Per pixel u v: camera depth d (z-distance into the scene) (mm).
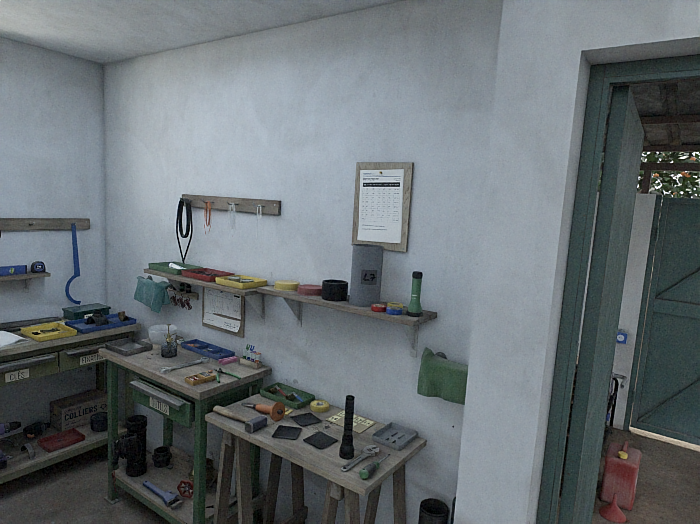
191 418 2173
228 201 2539
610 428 3860
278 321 2420
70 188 3099
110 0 2071
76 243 3120
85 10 2208
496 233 1298
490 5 1704
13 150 2818
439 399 1933
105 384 3455
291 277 2347
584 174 1281
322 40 2136
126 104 3053
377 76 1989
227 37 2471
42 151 2941
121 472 2634
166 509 2354
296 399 2260
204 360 2447
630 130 1457
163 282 2866
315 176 2215
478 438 1370
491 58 1716
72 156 3084
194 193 2728
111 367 2562
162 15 2213
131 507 2627
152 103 2894
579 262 1304
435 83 1845
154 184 2943
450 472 1929
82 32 2531
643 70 1188
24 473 2653
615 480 2890
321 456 1780
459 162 1812
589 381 1389
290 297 2089
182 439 2969
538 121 1215
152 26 2372
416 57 1882
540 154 1218
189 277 2512
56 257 3082
